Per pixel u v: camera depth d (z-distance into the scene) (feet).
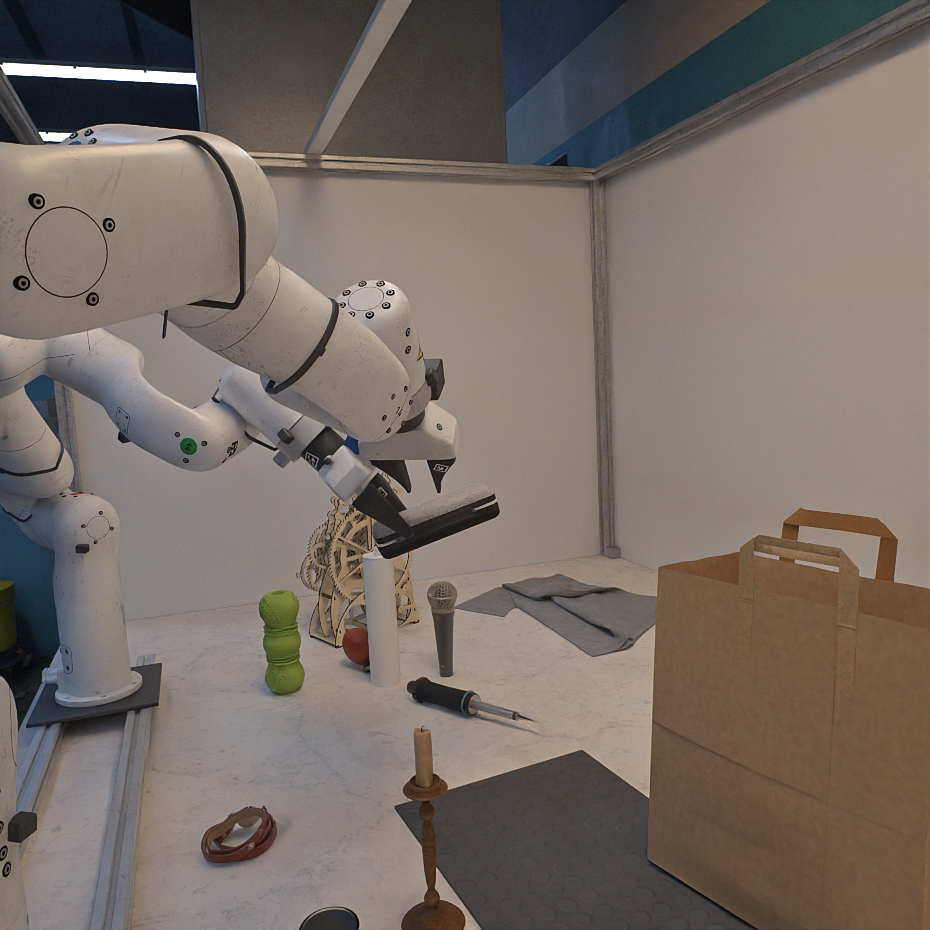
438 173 5.907
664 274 5.715
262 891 2.498
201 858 2.688
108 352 3.049
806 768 2.034
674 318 5.647
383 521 3.016
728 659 2.224
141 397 2.902
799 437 4.581
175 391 5.487
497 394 6.338
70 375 3.049
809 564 4.590
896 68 3.744
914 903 1.819
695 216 5.315
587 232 6.480
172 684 4.296
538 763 3.215
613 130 7.650
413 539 3.096
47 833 2.878
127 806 2.867
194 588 5.659
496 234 6.205
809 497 4.546
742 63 5.779
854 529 2.353
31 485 3.563
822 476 4.437
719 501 5.340
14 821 1.479
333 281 5.796
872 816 1.892
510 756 3.313
